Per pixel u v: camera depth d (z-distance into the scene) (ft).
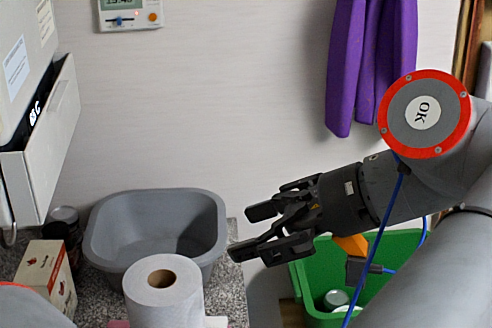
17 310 1.100
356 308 4.683
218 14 4.003
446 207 1.996
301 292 4.393
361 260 2.226
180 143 4.487
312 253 2.073
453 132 1.570
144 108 4.321
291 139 4.531
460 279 1.121
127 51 4.093
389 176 2.003
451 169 1.618
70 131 3.695
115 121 4.358
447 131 1.579
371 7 3.739
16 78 2.848
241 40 4.108
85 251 3.922
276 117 4.428
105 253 4.250
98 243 4.147
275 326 5.536
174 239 4.599
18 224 2.949
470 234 1.213
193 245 4.532
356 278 2.268
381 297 1.143
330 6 4.022
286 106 4.388
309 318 4.574
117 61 4.124
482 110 1.584
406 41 3.656
